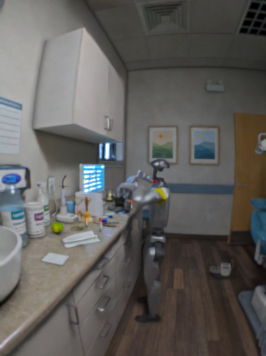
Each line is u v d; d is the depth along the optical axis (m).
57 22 1.039
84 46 0.918
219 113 2.618
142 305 1.326
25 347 0.265
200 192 2.719
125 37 2.023
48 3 0.890
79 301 0.545
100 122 1.236
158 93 2.860
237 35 1.697
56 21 1.026
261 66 2.260
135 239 1.474
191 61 2.529
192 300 1.350
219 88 2.539
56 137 1.237
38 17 0.846
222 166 2.641
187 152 2.779
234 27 1.567
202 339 0.893
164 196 1.056
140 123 2.957
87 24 1.469
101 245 0.745
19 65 0.809
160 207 1.140
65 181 1.373
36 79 0.965
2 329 0.237
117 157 2.887
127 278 1.235
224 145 2.621
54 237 0.788
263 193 2.304
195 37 1.911
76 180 1.539
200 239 2.751
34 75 0.942
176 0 1.323
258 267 1.716
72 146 1.457
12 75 0.777
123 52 2.391
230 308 1.163
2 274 0.300
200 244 2.582
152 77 2.873
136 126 2.977
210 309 1.199
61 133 1.198
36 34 0.875
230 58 2.261
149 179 1.510
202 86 2.666
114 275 0.937
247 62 2.254
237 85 2.508
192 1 1.310
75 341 0.478
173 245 2.603
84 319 0.564
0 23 0.604
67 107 0.915
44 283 0.438
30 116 0.962
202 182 2.732
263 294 1.040
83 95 0.975
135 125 2.980
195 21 1.608
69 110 0.912
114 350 0.842
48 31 0.974
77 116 0.931
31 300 0.354
